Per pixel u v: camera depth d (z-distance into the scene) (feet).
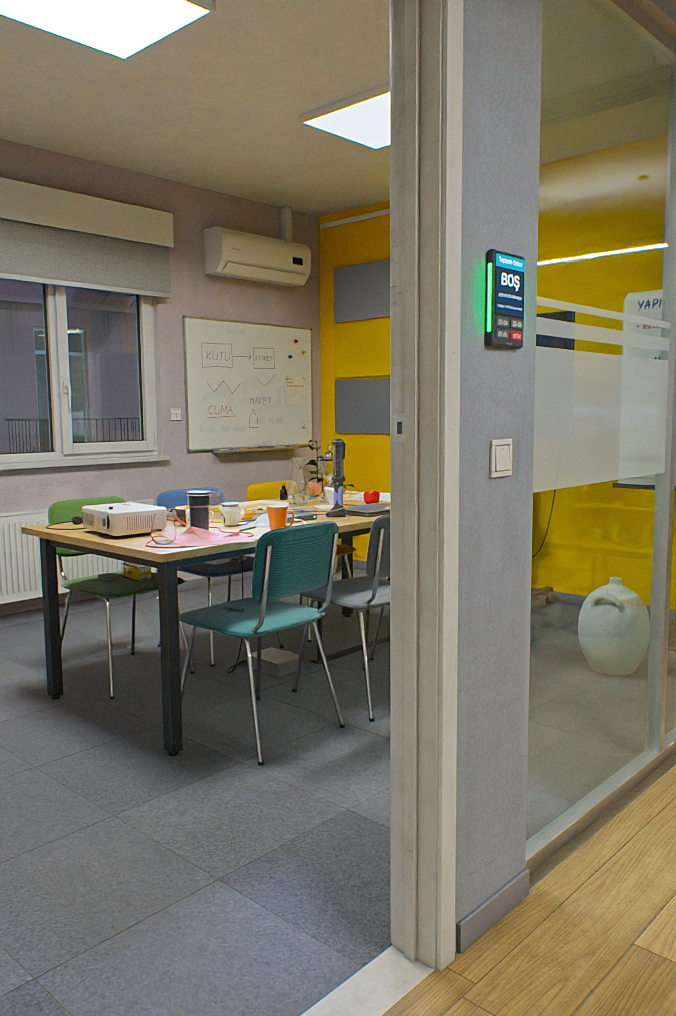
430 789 5.614
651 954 5.884
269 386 19.468
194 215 17.578
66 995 5.516
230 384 18.587
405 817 5.744
